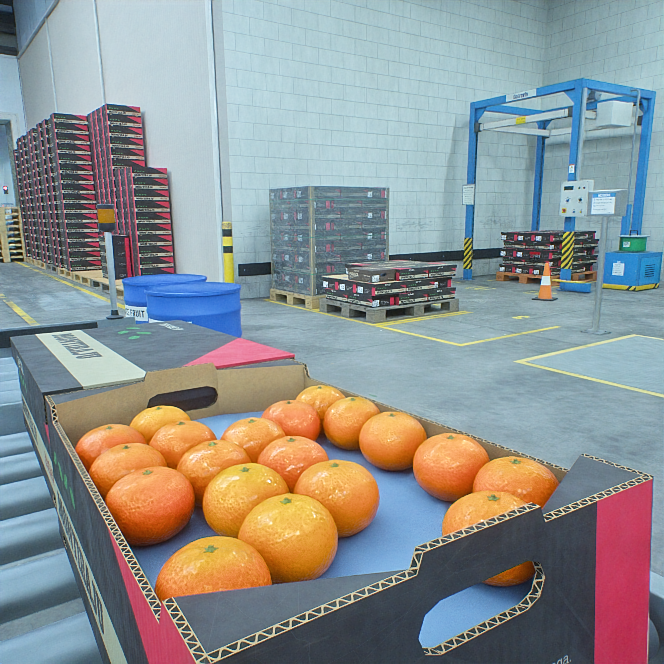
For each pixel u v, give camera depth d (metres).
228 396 0.744
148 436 0.569
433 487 0.458
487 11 9.303
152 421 0.574
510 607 0.339
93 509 0.416
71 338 1.027
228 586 0.297
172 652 0.254
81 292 8.455
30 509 0.811
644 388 3.597
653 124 8.892
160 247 8.643
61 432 0.563
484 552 0.297
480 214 9.953
